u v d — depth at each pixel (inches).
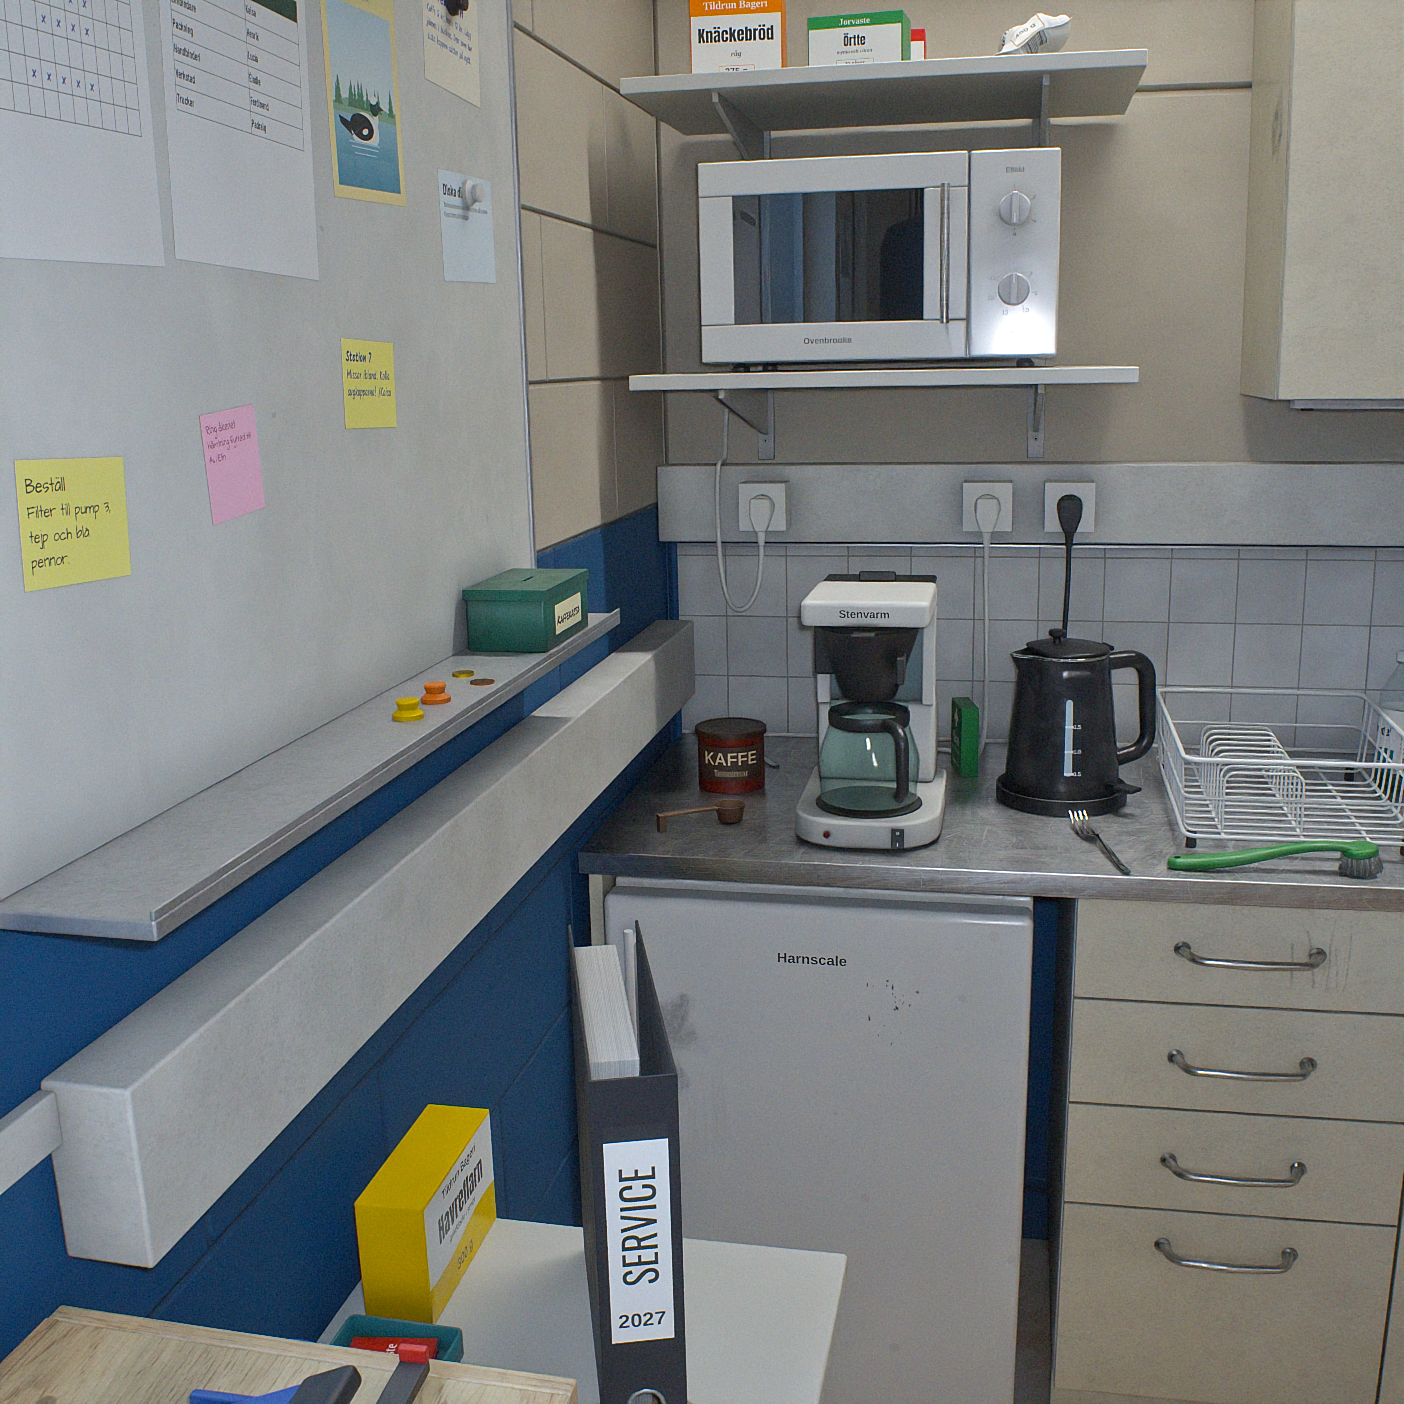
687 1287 49.47
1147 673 79.50
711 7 76.13
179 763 38.52
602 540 79.90
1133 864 70.09
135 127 35.59
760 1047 74.85
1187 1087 71.75
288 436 43.93
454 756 59.24
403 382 52.16
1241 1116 71.50
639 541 87.84
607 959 46.94
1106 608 89.48
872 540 89.35
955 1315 76.01
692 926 74.13
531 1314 48.19
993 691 92.08
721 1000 74.72
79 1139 33.49
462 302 57.50
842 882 71.44
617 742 74.19
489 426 60.89
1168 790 78.53
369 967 45.61
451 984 59.58
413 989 49.09
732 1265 50.65
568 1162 76.25
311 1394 25.35
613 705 73.27
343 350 47.34
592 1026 42.20
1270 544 84.58
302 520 44.97
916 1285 76.08
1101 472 85.64
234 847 34.93
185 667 38.70
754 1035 74.77
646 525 89.42
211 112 38.99
